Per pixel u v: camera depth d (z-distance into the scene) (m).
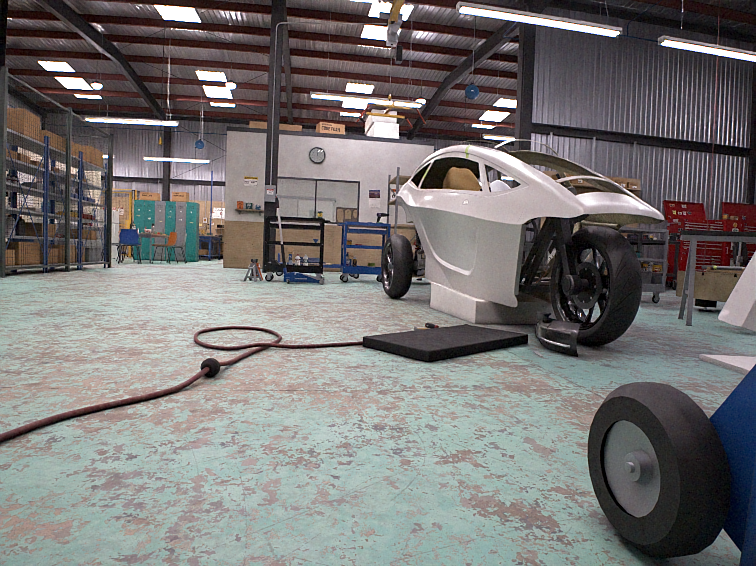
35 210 6.557
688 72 10.439
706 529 0.586
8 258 5.762
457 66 14.258
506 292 2.994
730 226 10.057
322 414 1.267
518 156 3.920
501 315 3.203
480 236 3.101
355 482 0.892
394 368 1.824
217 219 20.507
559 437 1.160
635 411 0.687
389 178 7.893
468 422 1.249
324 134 10.899
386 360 1.958
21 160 6.153
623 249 2.235
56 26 12.615
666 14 10.075
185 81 16.427
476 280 3.274
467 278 3.397
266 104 18.336
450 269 3.679
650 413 0.656
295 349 2.102
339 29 12.339
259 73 15.976
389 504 0.816
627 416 0.704
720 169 10.762
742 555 0.591
